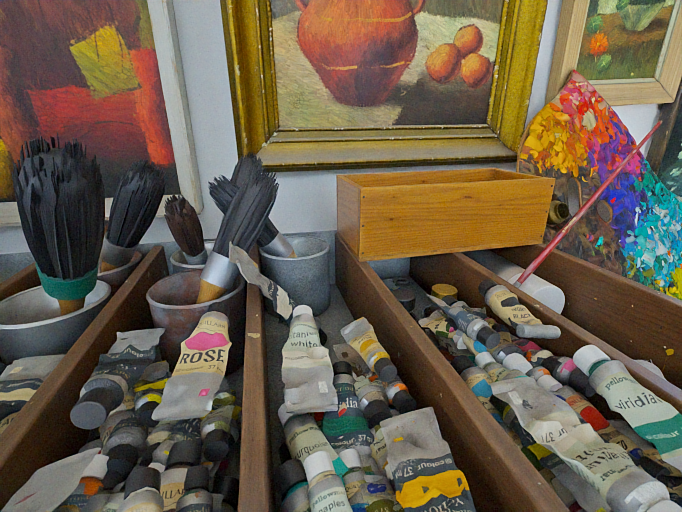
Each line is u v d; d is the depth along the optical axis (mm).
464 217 456
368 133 631
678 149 827
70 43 493
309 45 564
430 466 193
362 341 294
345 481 214
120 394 221
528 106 650
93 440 239
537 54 618
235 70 523
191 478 186
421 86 628
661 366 353
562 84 684
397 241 444
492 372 276
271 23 536
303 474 204
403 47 597
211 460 214
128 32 503
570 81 669
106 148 550
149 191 363
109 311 328
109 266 420
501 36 622
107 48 505
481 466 203
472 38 618
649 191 714
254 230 390
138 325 384
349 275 487
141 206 368
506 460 182
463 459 222
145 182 355
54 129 526
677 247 728
